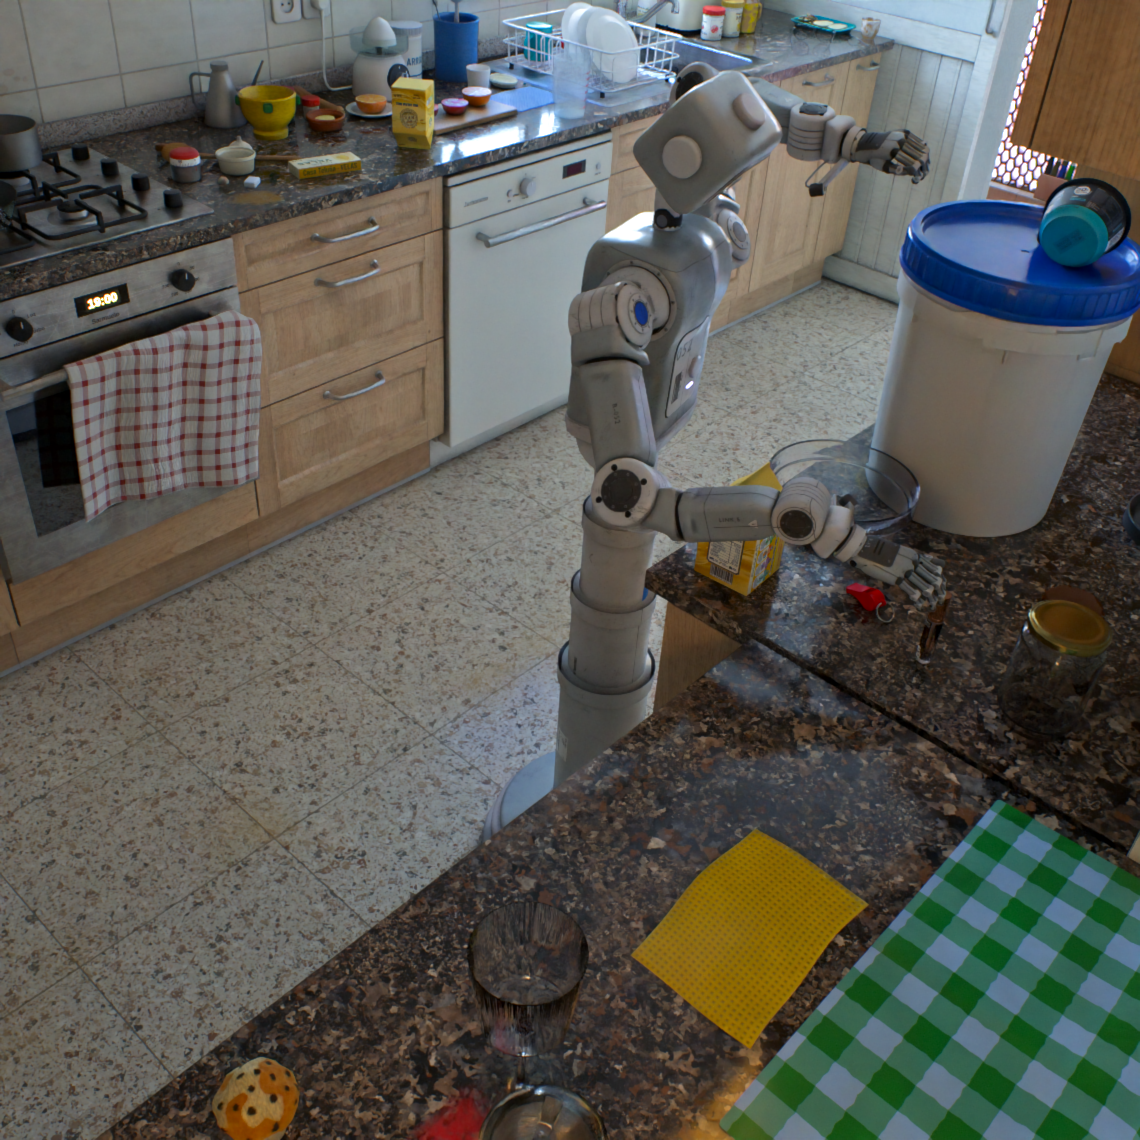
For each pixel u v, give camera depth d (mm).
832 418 3744
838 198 4277
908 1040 1005
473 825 2348
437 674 2692
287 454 2856
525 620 2863
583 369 1429
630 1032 997
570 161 3104
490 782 2441
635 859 1142
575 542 3131
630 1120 936
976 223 1594
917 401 1570
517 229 3000
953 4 3885
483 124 3005
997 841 1186
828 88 3919
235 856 2254
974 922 1106
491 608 2892
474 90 3067
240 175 2611
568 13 3281
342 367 2858
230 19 2889
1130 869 1168
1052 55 945
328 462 2970
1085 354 1472
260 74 3014
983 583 1549
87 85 2704
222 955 2082
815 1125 941
